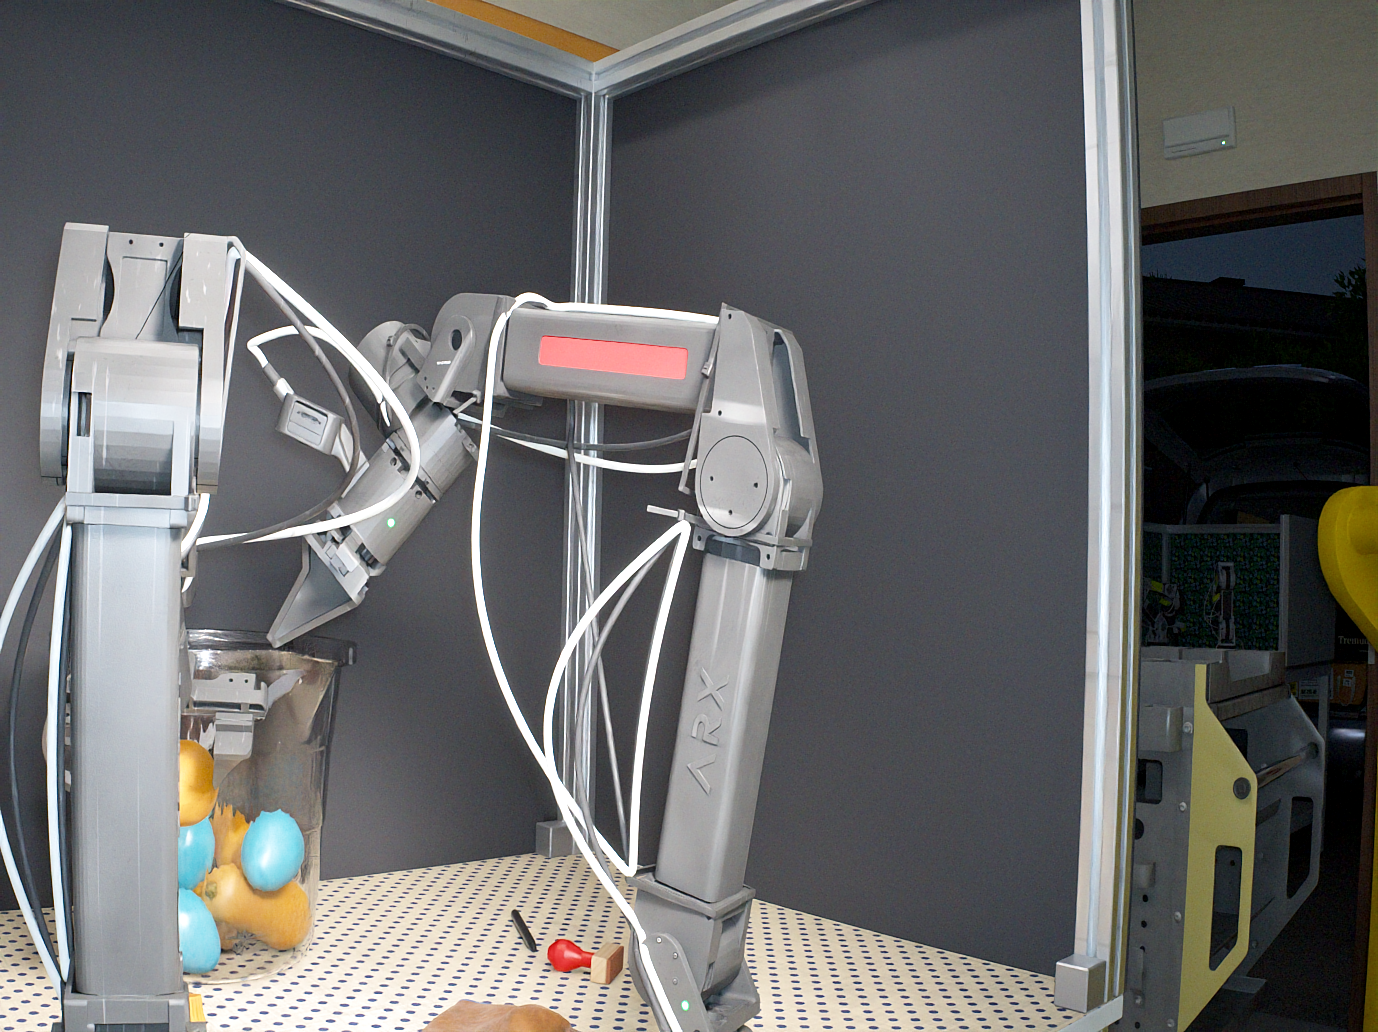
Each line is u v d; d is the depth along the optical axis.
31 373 1.246
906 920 1.342
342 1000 1.074
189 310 0.563
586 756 1.742
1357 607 1.975
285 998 1.063
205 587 1.390
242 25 1.420
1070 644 1.210
